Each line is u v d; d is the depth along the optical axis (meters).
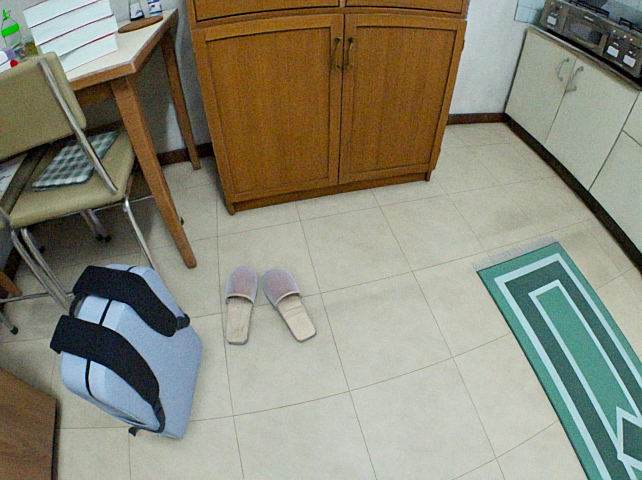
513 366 0.864
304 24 0.824
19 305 0.926
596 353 0.853
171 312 0.679
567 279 1.071
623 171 1.076
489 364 0.875
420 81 1.058
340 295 1.049
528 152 1.681
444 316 0.994
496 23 1.410
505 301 1.017
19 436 0.473
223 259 1.136
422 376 0.862
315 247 1.182
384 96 1.071
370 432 0.757
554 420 0.730
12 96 0.384
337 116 1.075
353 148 1.198
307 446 0.730
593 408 0.727
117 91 0.612
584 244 1.203
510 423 0.744
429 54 0.988
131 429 0.604
